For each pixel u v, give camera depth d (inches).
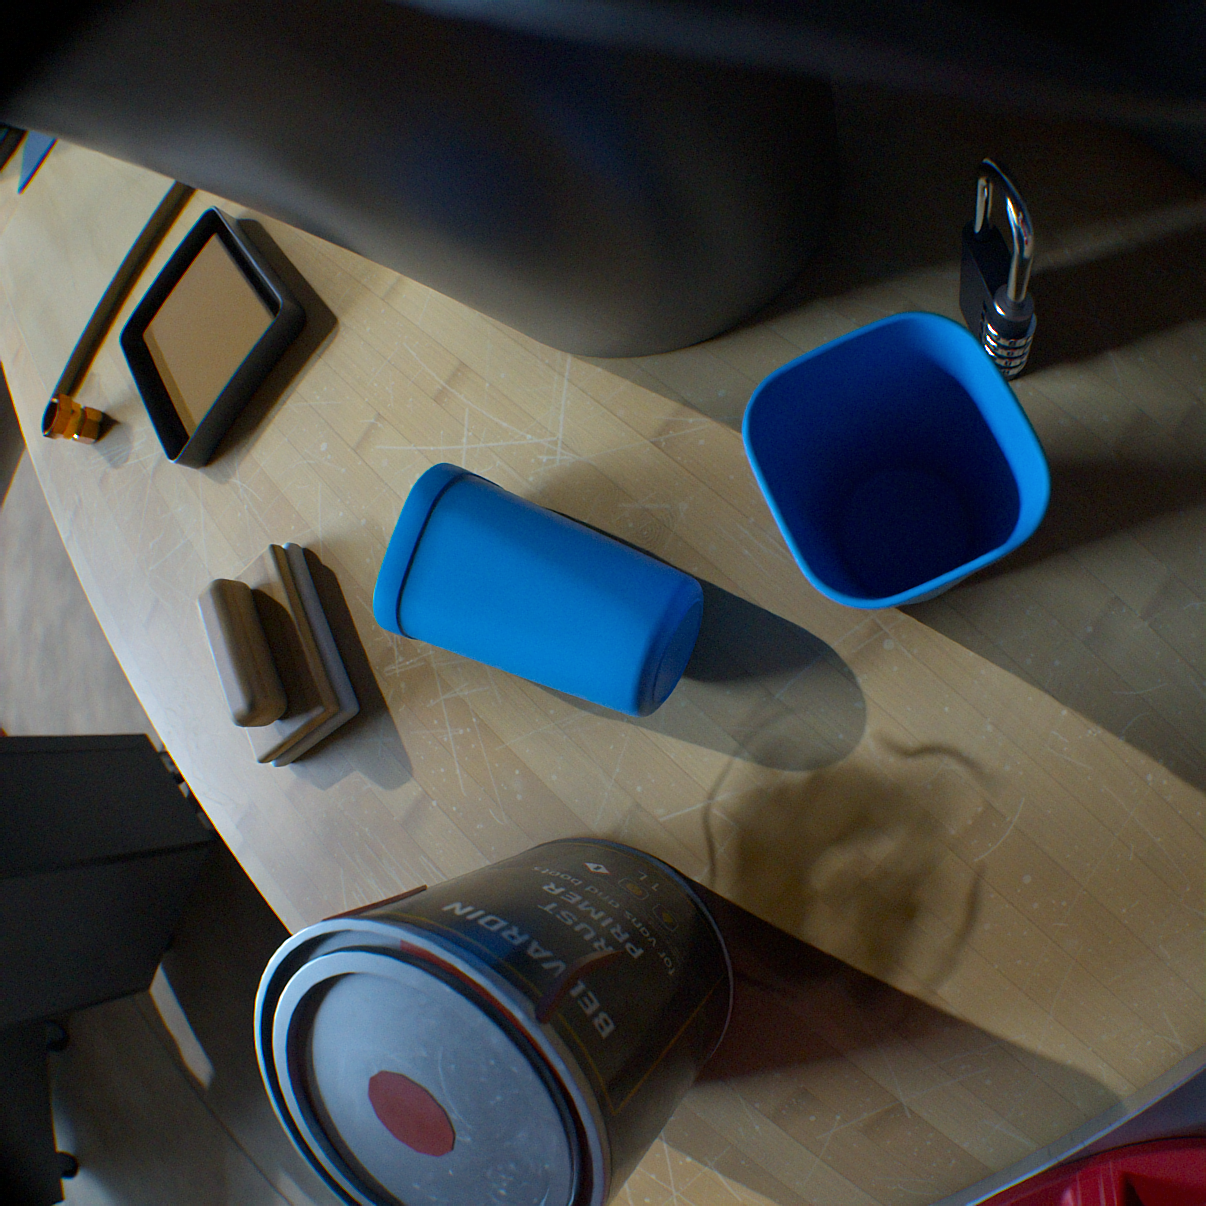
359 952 6.72
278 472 13.91
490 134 4.98
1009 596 10.20
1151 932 9.29
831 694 10.80
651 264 8.34
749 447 7.24
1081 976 9.53
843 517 10.74
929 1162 9.86
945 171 10.67
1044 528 10.10
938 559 10.39
